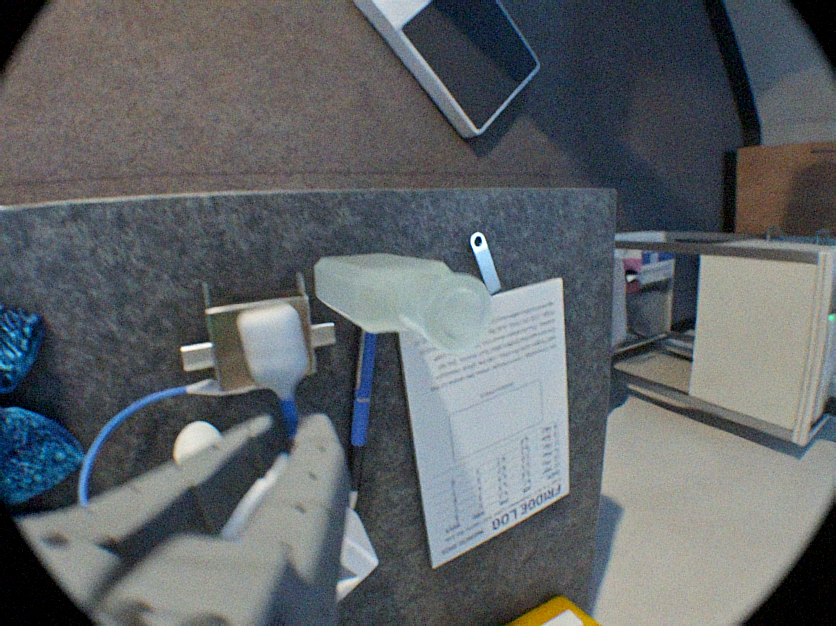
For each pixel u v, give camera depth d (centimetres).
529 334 32.3
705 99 185.8
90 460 18.1
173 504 7.6
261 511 7.2
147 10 83.6
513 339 31.6
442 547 31.1
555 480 36.2
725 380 91.4
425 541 30.9
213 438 20.3
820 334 71.7
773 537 59.4
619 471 85.6
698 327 96.7
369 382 25.9
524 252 31.7
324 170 107.9
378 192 25.6
